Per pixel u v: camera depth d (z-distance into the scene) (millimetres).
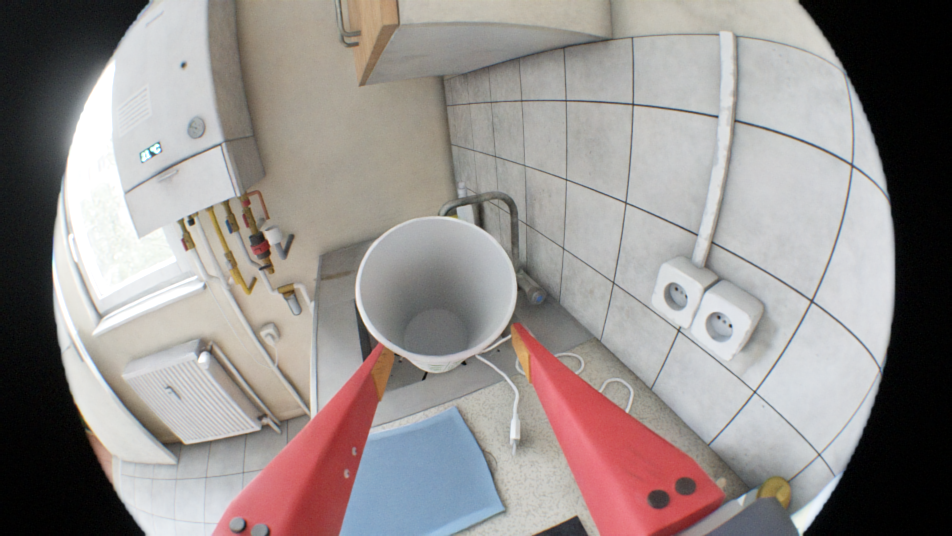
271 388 1247
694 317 305
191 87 431
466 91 806
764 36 136
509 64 565
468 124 871
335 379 555
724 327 276
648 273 413
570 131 479
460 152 1008
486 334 171
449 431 441
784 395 213
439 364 157
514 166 701
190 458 1031
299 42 697
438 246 181
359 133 938
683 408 385
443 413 471
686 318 315
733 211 256
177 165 498
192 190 547
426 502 339
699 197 295
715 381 321
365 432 87
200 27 359
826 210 146
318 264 994
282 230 973
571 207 550
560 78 447
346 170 981
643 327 449
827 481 95
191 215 688
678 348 382
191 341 925
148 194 478
